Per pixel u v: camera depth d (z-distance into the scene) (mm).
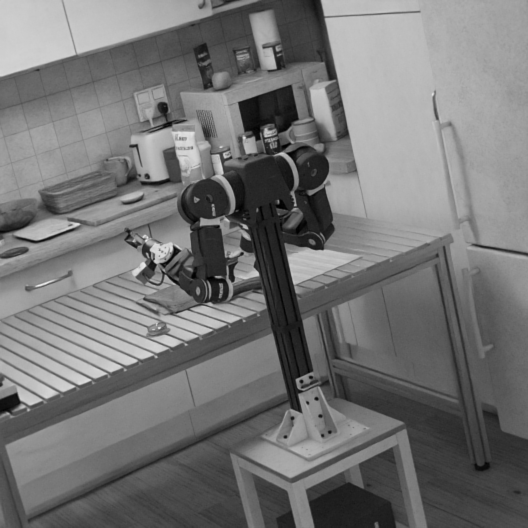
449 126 4053
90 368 3559
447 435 4509
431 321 4607
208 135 5183
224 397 4983
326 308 3827
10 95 4954
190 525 4298
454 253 4367
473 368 4130
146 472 4774
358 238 4175
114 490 4688
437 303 4541
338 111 5058
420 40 4151
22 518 3428
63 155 5089
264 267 3440
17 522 3434
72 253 4528
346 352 5251
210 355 3652
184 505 4448
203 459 4771
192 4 4915
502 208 3970
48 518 4590
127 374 3520
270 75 5153
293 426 3522
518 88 3739
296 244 3623
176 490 4574
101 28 4739
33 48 4616
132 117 5221
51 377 3560
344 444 3476
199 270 3290
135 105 5222
